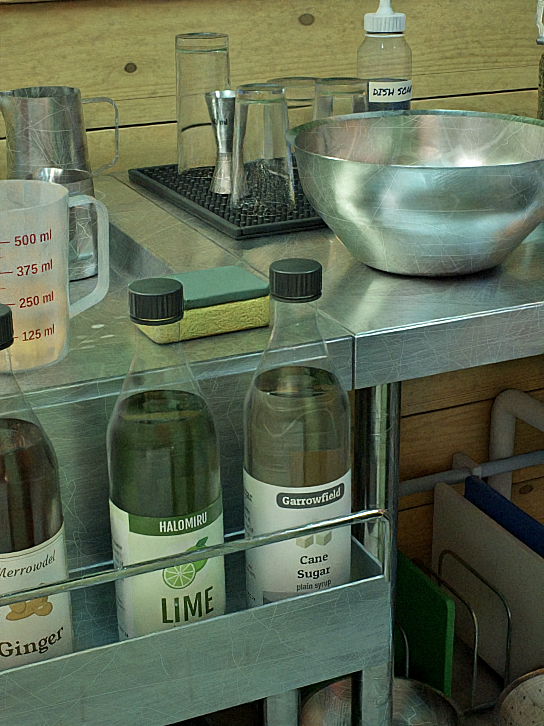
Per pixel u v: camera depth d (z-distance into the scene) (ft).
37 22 4.573
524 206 3.283
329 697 4.572
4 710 2.587
